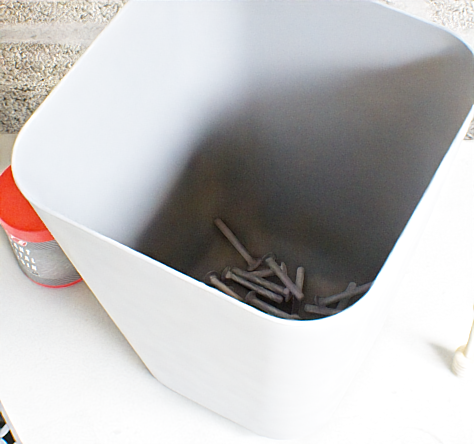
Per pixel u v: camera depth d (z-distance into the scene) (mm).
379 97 739
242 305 565
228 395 754
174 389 832
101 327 899
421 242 929
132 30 706
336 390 728
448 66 683
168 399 859
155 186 801
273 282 909
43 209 606
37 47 1036
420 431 832
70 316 906
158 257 842
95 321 902
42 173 667
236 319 590
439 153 725
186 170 835
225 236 919
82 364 880
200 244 899
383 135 762
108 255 615
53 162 677
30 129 644
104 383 870
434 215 943
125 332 757
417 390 852
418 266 916
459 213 943
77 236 616
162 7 728
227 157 857
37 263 886
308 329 566
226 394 755
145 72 737
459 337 876
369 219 835
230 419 820
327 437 834
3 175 872
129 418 851
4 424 563
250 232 921
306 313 891
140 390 865
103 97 702
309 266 908
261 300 901
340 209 845
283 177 855
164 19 736
